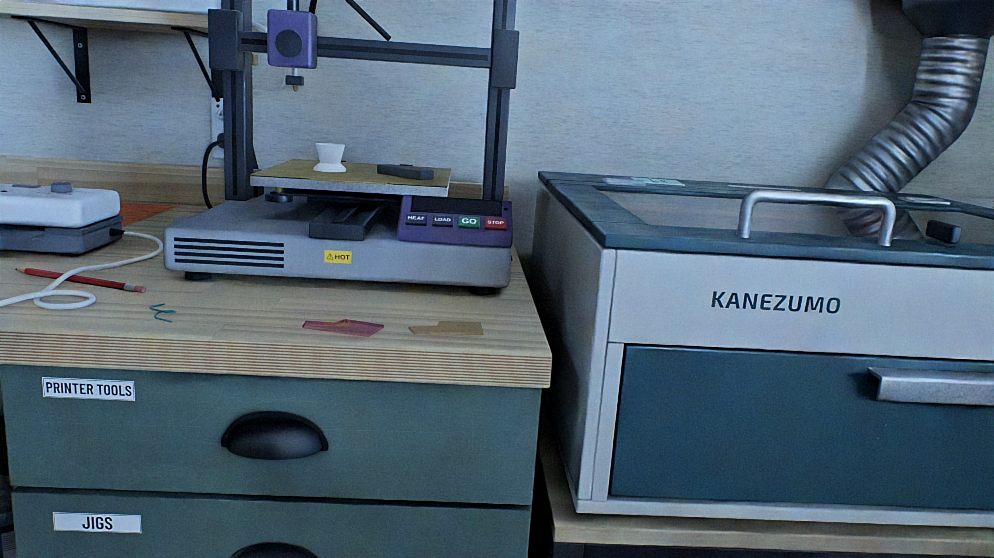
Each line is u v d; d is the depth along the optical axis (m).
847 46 1.397
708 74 1.398
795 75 1.405
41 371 0.708
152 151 1.388
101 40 1.340
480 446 0.745
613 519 0.773
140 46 1.345
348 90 1.378
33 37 1.334
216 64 0.978
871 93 1.419
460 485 0.754
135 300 0.764
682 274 0.697
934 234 0.753
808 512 0.760
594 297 0.712
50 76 1.350
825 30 1.389
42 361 0.669
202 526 0.752
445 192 0.907
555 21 1.365
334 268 0.844
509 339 0.718
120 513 0.745
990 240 1.154
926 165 1.324
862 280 0.705
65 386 0.712
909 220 1.170
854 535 0.772
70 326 0.673
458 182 1.392
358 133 1.396
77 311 0.716
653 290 0.699
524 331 0.747
